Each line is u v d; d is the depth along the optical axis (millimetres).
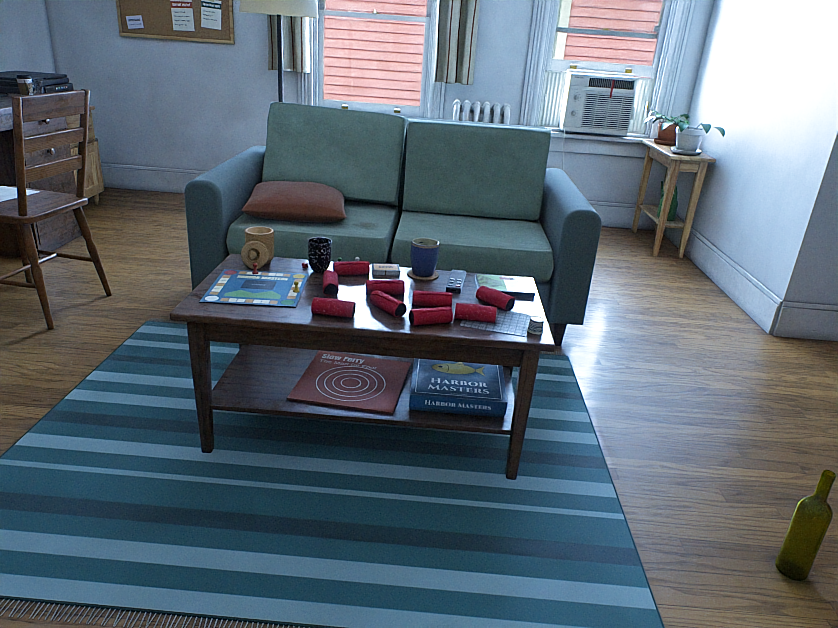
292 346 1723
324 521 1653
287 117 2883
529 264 2525
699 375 2552
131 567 1474
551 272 2534
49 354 2362
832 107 2654
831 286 2870
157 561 1496
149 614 1370
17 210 2449
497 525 1682
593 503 1788
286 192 2623
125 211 4112
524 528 1678
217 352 2449
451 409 1859
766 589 1549
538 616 1424
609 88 4114
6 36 3847
